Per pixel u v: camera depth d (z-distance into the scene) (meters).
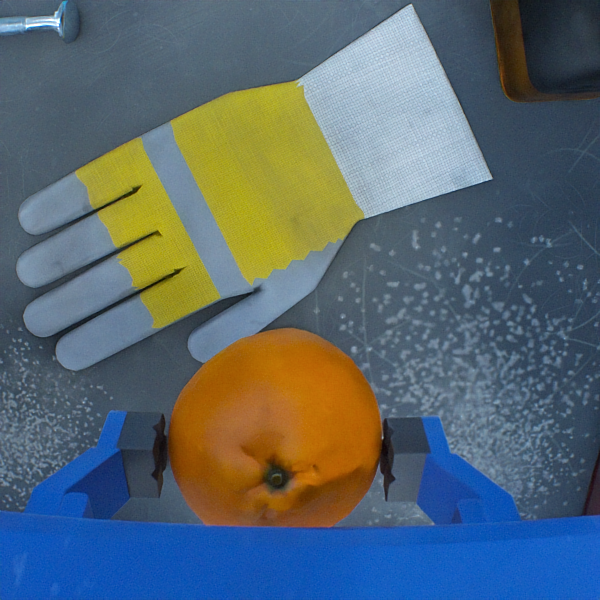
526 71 0.288
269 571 0.110
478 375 0.360
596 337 0.357
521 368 0.360
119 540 0.114
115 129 0.327
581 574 0.108
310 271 0.335
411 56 0.317
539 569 0.109
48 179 0.331
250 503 0.143
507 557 0.112
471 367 0.358
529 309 0.353
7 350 0.349
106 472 0.147
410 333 0.353
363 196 0.329
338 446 0.148
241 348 0.161
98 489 0.146
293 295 0.335
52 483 0.137
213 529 0.119
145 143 0.318
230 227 0.328
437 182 0.332
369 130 0.322
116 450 0.150
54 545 0.112
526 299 0.352
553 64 0.258
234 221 0.327
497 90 0.328
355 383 0.159
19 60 0.318
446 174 0.331
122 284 0.335
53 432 0.359
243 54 0.321
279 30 0.319
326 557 0.113
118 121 0.326
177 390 0.356
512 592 0.105
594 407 0.366
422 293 0.349
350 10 0.318
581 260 0.348
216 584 0.107
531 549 0.114
